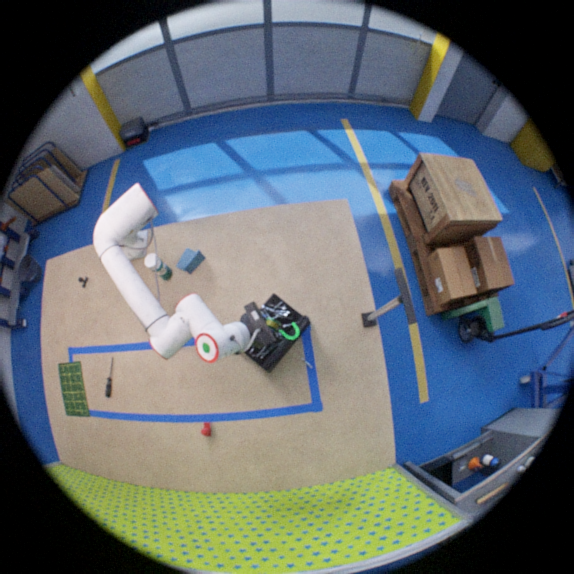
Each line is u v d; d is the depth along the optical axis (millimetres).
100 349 1102
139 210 709
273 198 2270
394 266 2114
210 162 2392
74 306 1157
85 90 1417
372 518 587
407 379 1878
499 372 1858
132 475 934
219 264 1215
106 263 681
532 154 2292
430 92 2144
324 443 1013
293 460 992
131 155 2473
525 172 2577
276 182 2317
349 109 2642
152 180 2352
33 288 2054
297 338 1115
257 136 2485
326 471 975
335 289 1187
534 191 2482
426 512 513
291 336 1055
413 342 1952
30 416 1657
